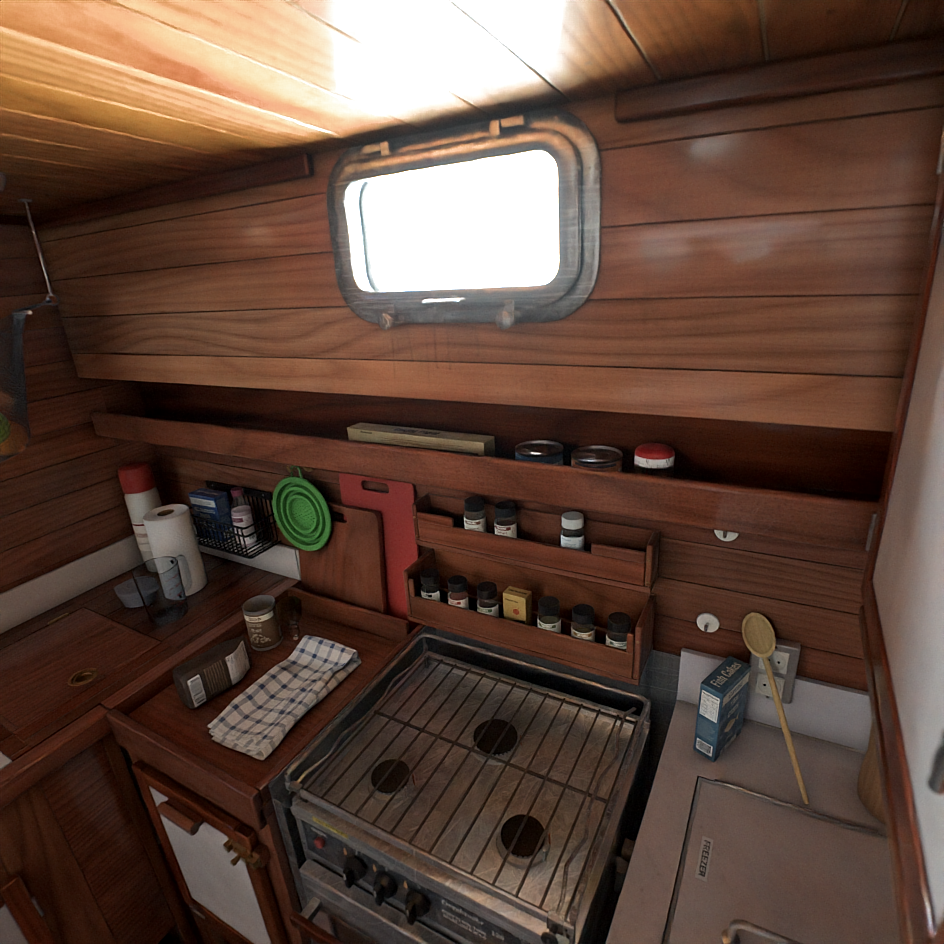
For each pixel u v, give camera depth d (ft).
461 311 2.948
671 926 2.432
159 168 3.230
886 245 2.035
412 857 2.857
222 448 4.347
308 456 3.906
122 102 2.174
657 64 1.997
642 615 3.356
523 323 2.826
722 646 3.470
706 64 2.000
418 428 3.890
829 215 2.089
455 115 2.512
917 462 1.771
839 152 2.012
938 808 1.173
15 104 2.121
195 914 4.484
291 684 4.037
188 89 2.083
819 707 3.247
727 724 3.214
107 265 4.296
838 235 2.096
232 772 3.369
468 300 2.849
